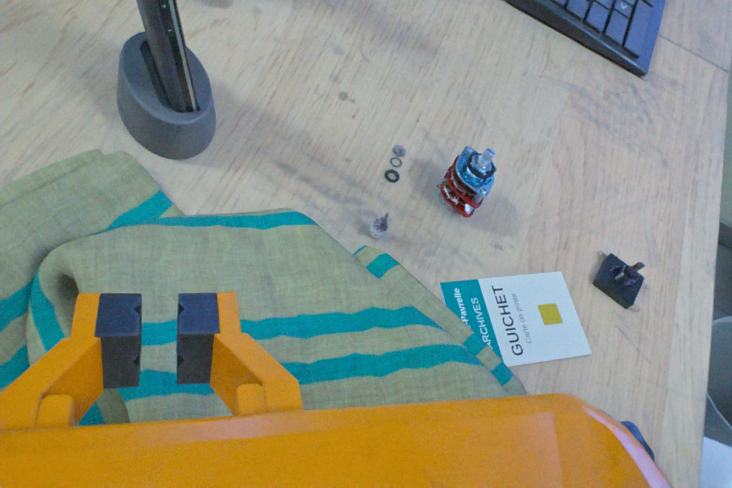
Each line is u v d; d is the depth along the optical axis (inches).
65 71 13.83
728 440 45.14
